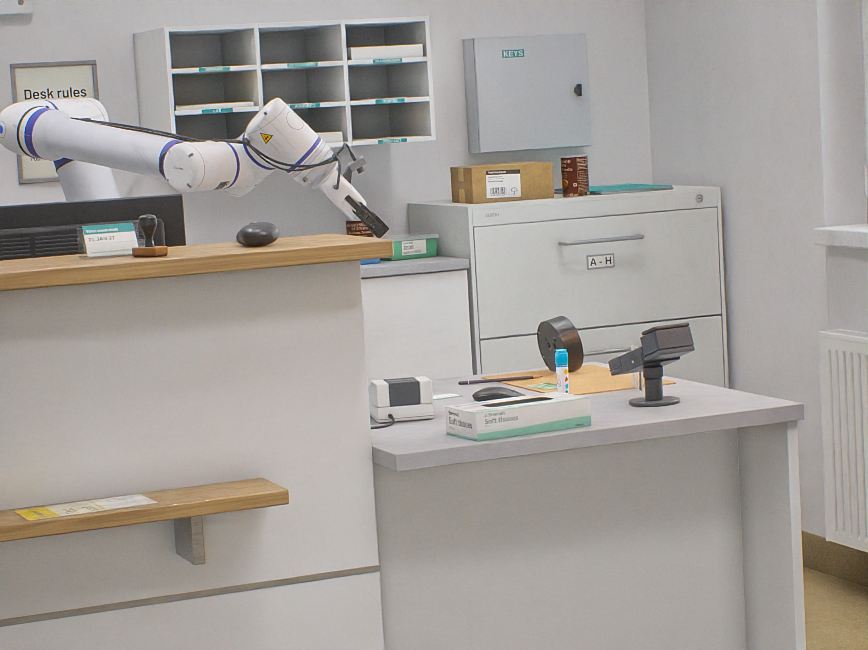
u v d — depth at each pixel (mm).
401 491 3762
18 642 3425
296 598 3604
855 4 5521
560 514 3887
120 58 5737
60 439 3427
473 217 5683
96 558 3465
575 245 5806
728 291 6030
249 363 3541
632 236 5831
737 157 5914
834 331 5418
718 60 5961
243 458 3549
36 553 3426
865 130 5551
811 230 5598
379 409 3881
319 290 3579
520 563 3863
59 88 5673
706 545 4011
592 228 5822
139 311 3462
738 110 5886
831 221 5542
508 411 3641
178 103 5796
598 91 6298
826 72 5503
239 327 3529
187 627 3533
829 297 5548
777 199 5740
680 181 6229
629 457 3934
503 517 3843
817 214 5564
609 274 5853
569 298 5811
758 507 3972
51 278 3291
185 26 5468
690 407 3867
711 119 6028
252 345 3540
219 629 3555
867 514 5301
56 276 3294
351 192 4353
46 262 3429
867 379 5252
